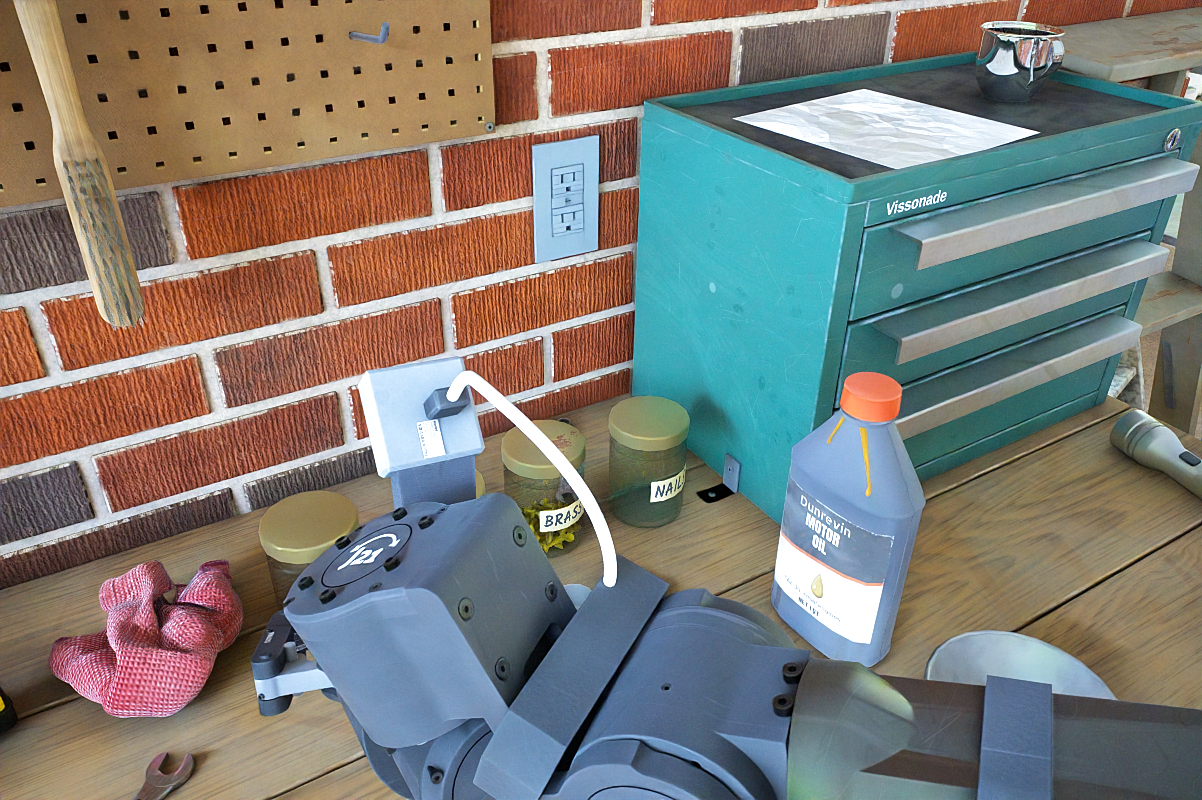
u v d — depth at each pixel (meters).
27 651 0.719
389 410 0.321
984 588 0.793
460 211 0.846
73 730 0.658
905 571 0.675
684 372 0.928
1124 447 0.949
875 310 0.754
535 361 0.967
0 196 0.632
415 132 0.765
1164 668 0.721
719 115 0.859
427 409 0.320
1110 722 0.231
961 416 0.834
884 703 0.247
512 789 0.262
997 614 0.767
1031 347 0.898
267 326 0.799
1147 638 0.747
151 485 0.806
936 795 0.226
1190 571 0.815
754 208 0.769
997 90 0.901
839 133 0.814
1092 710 0.235
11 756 0.640
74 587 0.779
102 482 0.782
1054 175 0.799
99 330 0.725
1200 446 0.980
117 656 0.647
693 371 0.913
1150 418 0.944
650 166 0.882
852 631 0.693
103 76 0.632
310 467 0.882
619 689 0.269
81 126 0.600
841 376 0.771
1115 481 0.926
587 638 0.283
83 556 0.803
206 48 0.657
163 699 0.652
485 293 0.896
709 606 0.290
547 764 0.259
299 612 0.277
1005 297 0.801
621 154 0.907
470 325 0.904
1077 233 0.861
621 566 0.303
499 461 0.939
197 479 0.826
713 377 0.886
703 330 0.880
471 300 0.891
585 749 0.258
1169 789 0.212
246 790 0.619
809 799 0.236
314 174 0.758
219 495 0.845
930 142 0.794
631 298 0.997
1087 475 0.933
